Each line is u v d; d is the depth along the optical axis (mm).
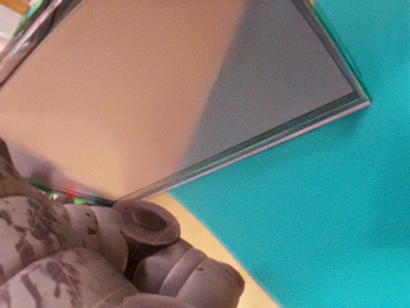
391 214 128
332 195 146
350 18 163
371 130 142
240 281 67
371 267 127
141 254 62
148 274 62
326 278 137
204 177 194
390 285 120
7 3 2834
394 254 123
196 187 195
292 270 147
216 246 176
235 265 166
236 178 180
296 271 146
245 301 157
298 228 151
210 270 62
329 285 135
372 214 133
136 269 63
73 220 58
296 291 143
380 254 126
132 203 71
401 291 117
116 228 61
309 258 144
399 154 132
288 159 164
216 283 60
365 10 159
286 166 164
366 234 132
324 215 145
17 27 563
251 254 162
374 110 144
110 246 59
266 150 173
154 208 72
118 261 60
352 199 140
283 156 166
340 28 165
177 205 201
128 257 62
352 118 149
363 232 133
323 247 141
